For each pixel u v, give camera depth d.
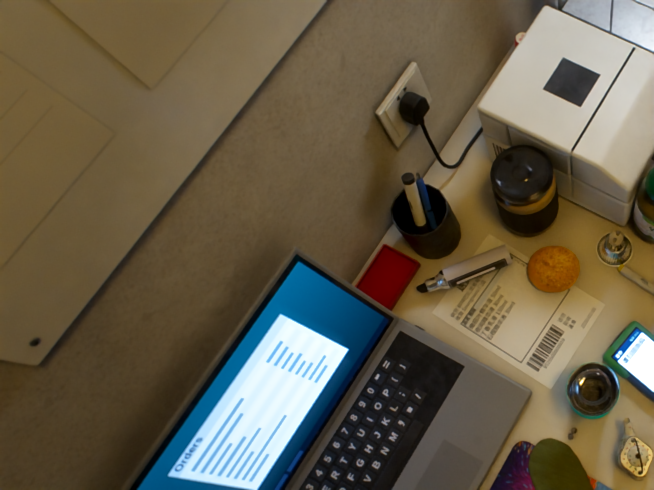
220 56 0.519
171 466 0.673
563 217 0.969
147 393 0.651
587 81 0.848
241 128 0.597
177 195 0.565
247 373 0.715
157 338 0.626
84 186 0.464
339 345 0.822
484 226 0.964
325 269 0.759
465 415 0.867
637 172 0.839
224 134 0.581
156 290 0.595
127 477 0.684
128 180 0.495
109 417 0.617
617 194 0.858
